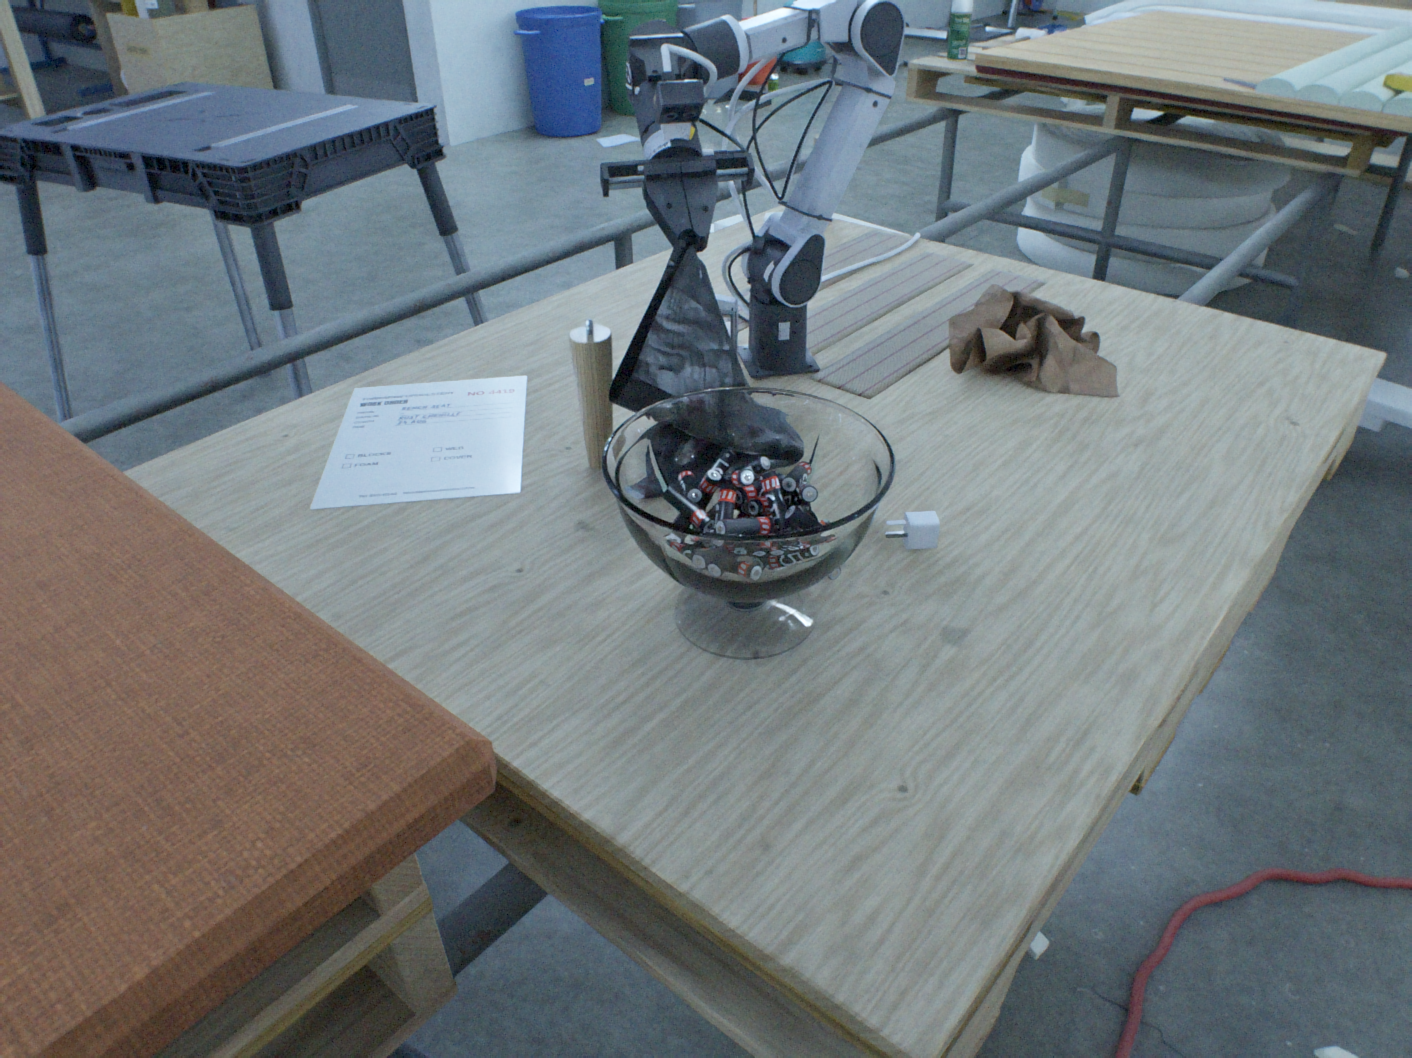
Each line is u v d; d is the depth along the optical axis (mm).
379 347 3151
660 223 971
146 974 443
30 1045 414
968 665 825
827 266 1585
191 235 4133
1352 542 2218
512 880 823
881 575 927
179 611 658
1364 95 2295
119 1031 430
